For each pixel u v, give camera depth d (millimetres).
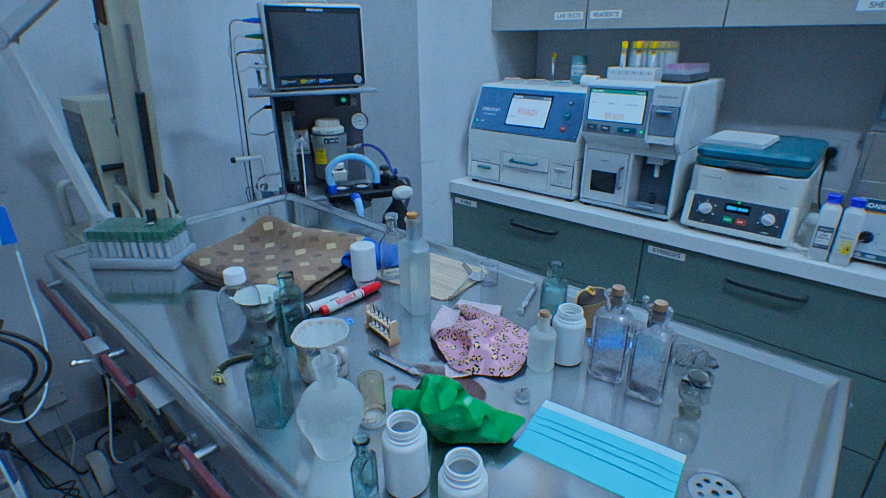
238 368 732
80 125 1388
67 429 1838
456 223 2051
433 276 1003
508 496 525
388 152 1934
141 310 891
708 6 1438
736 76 1746
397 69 1768
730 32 1718
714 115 1598
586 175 1641
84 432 1901
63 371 1802
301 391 683
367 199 1579
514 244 1882
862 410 1286
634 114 1442
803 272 1262
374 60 1831
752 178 1326
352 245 945
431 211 1947
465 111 1947
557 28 1756
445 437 572
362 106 1953
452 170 1980
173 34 1791
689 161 1516
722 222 1392
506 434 583
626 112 1456
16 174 1561
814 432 607
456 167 1994
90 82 1643
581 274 1726
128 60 1194
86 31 1601
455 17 1772
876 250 1208
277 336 810
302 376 699
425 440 511
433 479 546
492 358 715
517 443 594
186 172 1948
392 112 1851
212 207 2063
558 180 1711
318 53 1514
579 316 706
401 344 787
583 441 590
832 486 522
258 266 1004
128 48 1183
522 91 1776
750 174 1327
